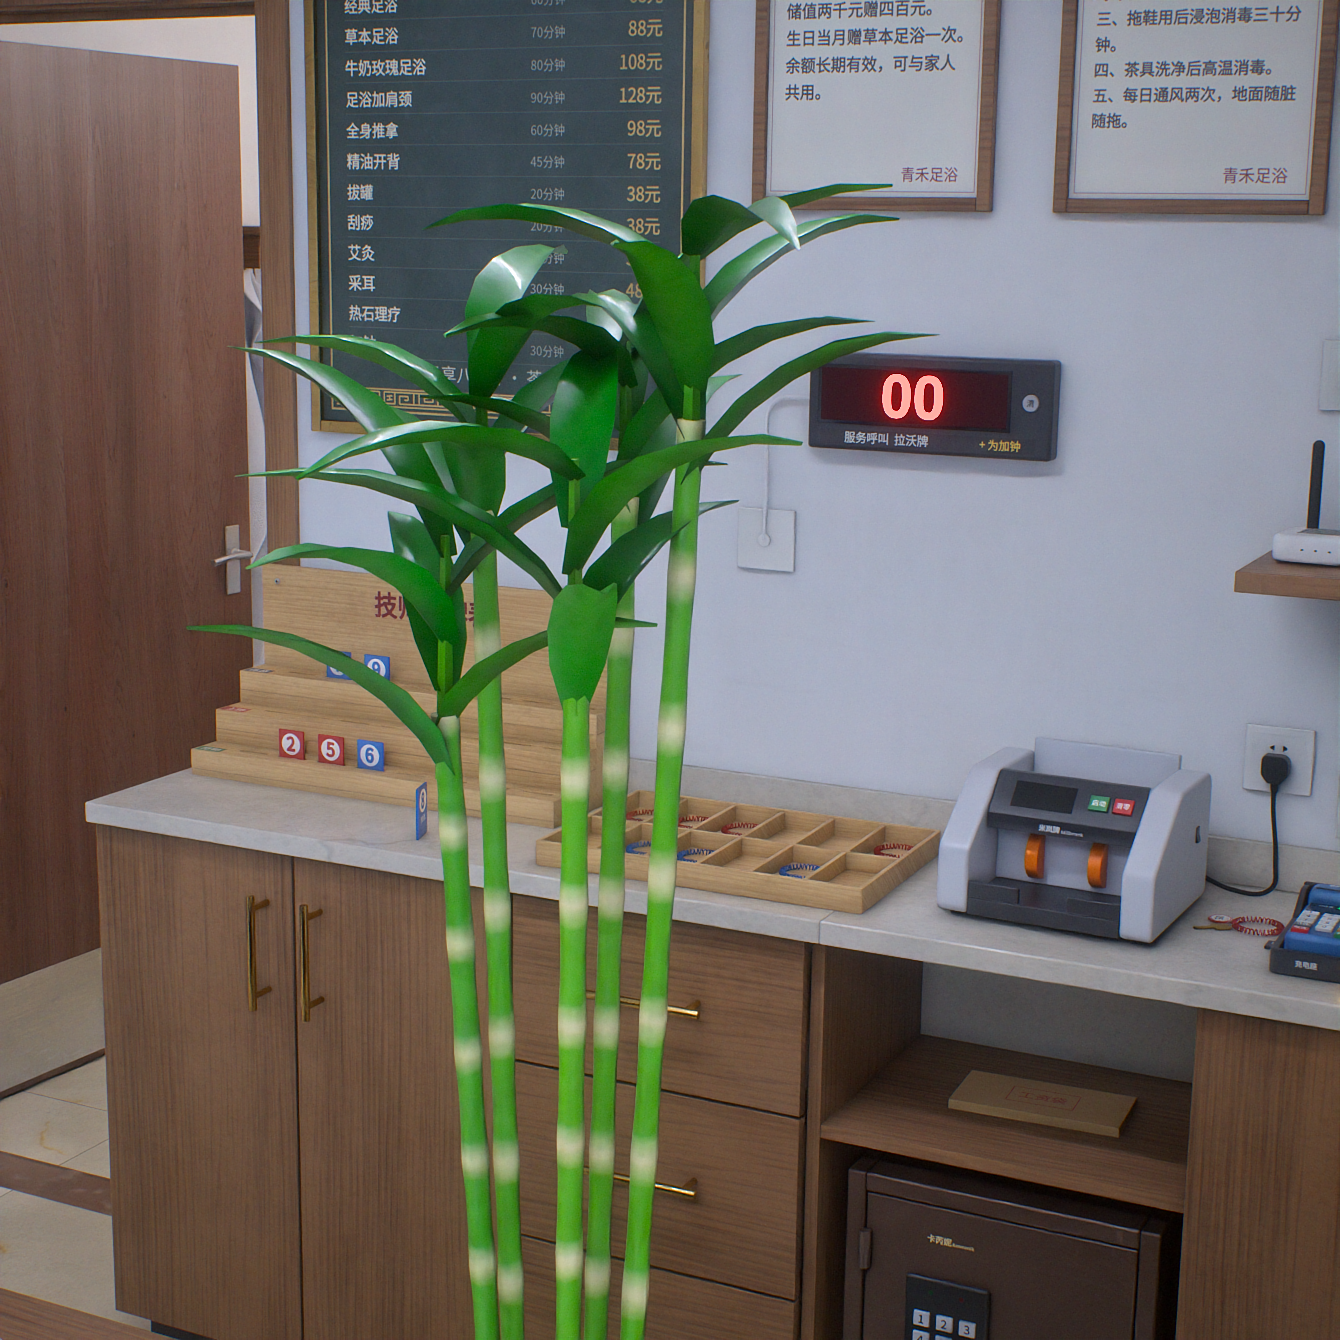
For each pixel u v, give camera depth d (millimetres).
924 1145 2710
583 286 3121
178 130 4473
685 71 2993
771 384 948
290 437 3391
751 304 3022
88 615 4413
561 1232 1005
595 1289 1087
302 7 3259
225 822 3071
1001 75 2812
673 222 3041
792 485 3042
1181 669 2844
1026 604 2922
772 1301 2820
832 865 2812
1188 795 2650
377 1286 3109
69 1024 4499
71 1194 3948
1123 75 2733
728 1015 2774
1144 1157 2684
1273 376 2727
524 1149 2953
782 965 2727
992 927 2656
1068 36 2746
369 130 3232
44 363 4235
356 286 3290
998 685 2960
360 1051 3048
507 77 3116
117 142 4332
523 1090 2936
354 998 3036
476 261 3191
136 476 4484
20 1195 3948
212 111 4552
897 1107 2826
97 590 4427
